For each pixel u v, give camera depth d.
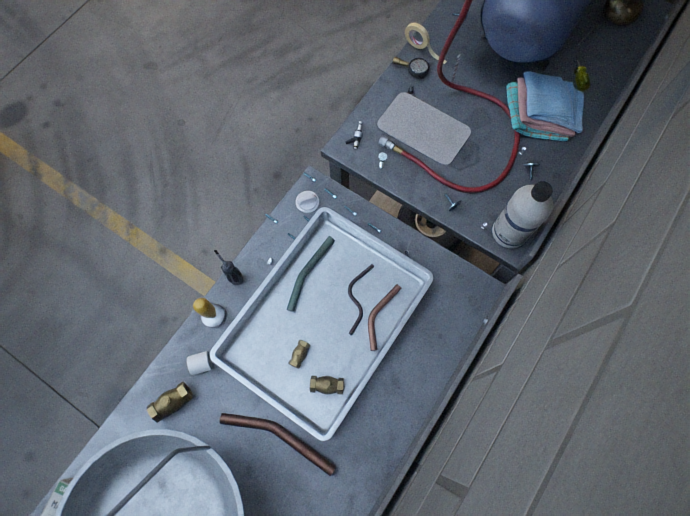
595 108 1.348
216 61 2.504
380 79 1.389
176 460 0.946
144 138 2.357
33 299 2.098
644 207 0.580
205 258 2.150
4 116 2.409
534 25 1.194
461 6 1.473
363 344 1.137
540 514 0.358
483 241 1.222
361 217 1.248
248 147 2.334
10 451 1.897
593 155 1.198
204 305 1.050
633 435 0.304
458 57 1.276
